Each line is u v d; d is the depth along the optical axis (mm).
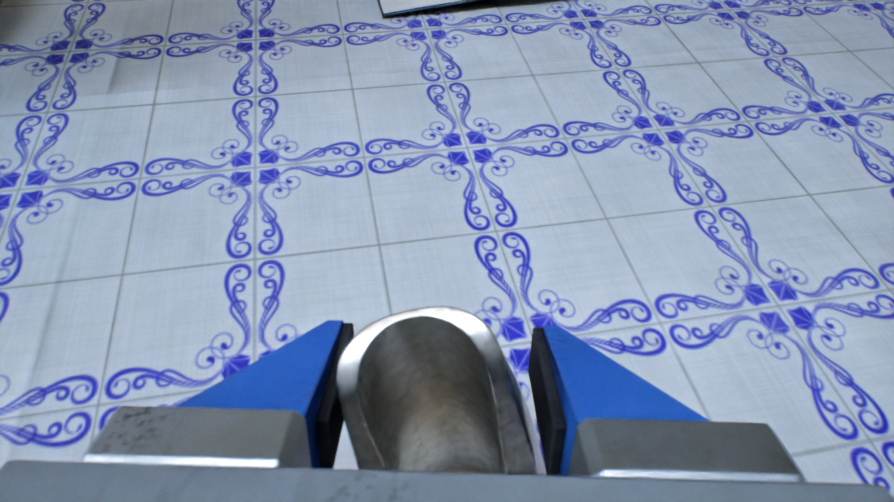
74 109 330
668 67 381
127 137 317
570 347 107
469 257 272
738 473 72
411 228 282
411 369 96
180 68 359
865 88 374
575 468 81
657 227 288
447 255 272
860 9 441
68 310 245
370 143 321
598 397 91
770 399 231
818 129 344
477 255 273
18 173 296
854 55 399
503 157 318
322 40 386
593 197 300
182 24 392
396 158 314
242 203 288
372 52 379
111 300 249
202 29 389
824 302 263
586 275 267
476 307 254
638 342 246
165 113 331
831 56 397
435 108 343
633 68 378
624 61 383
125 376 227
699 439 77
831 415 228
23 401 219
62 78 348
